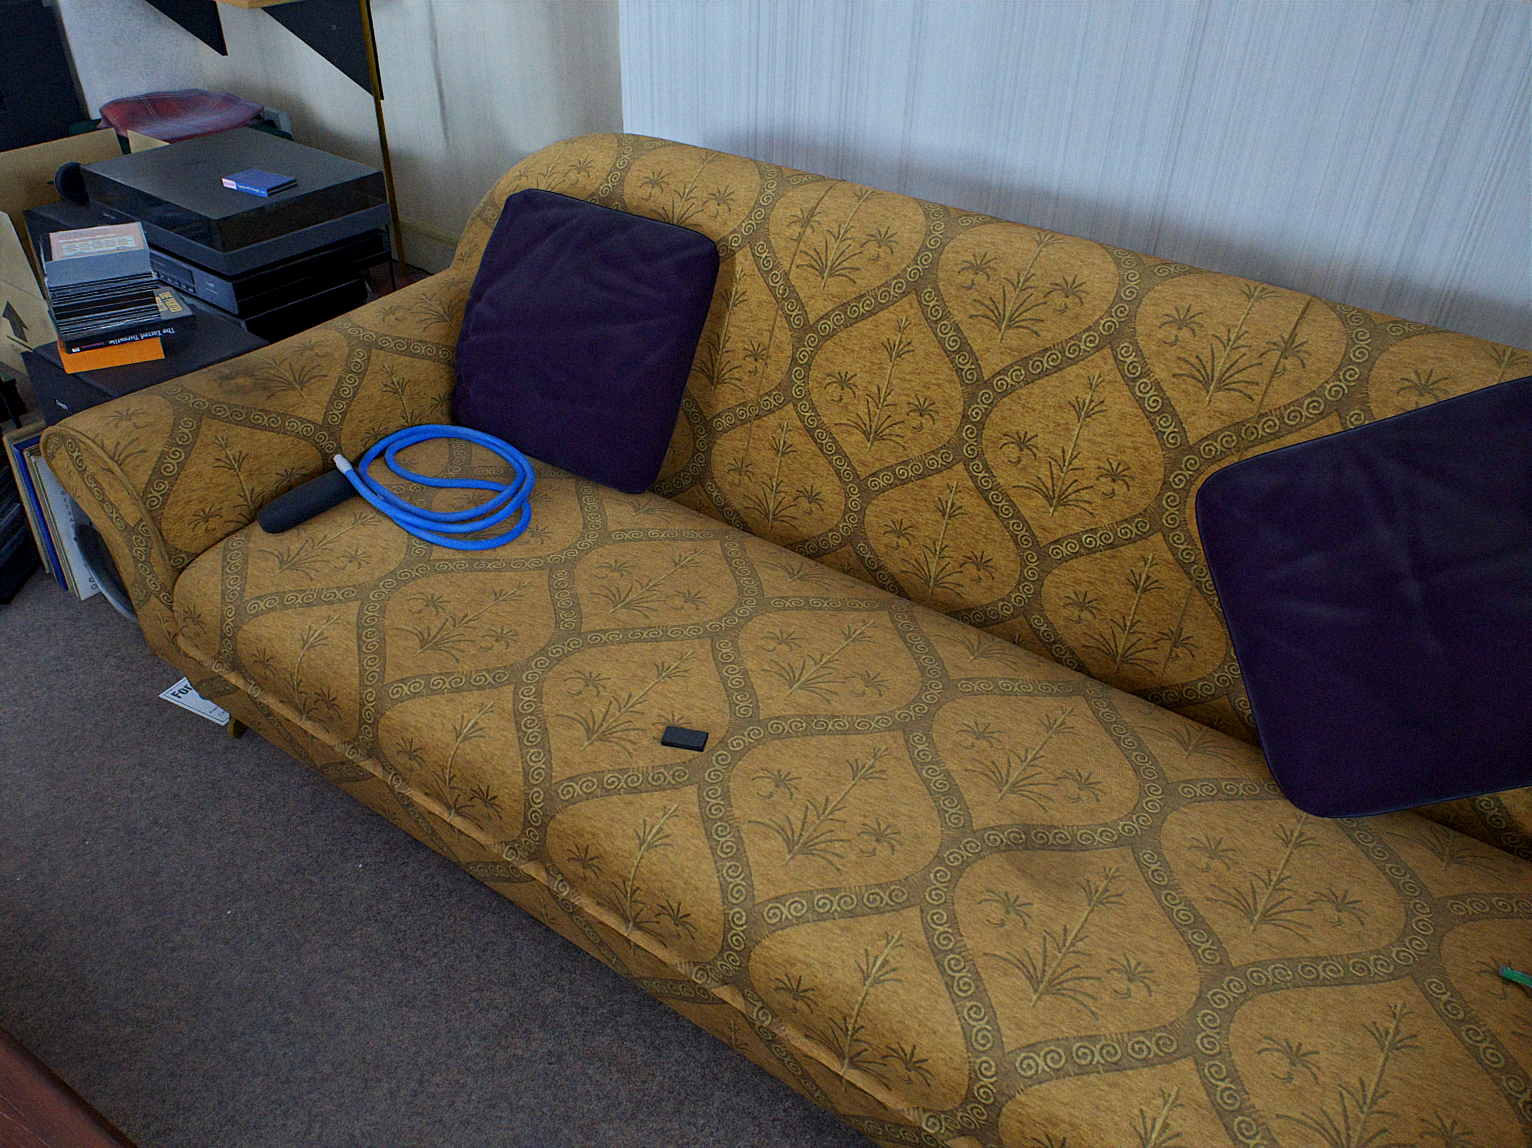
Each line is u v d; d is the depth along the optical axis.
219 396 1.732
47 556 2.242
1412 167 1.587
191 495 1.668
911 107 1.988
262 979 1.595
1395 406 1.375
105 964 1.607
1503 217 1.550
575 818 1.329
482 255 2.063
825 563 1.825
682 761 1.362
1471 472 1.237
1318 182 1.664
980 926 1.192
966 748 1.392
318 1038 1.528
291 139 3.382
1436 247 1.612
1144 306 1.517
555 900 1.408
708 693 1.447
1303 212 1.693
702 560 1.694
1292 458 1.328
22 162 2.923
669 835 1.289
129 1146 0.958
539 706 1.434
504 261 1.859
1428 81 1.532
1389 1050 1.088
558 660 1.501
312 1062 1.501
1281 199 1.703
